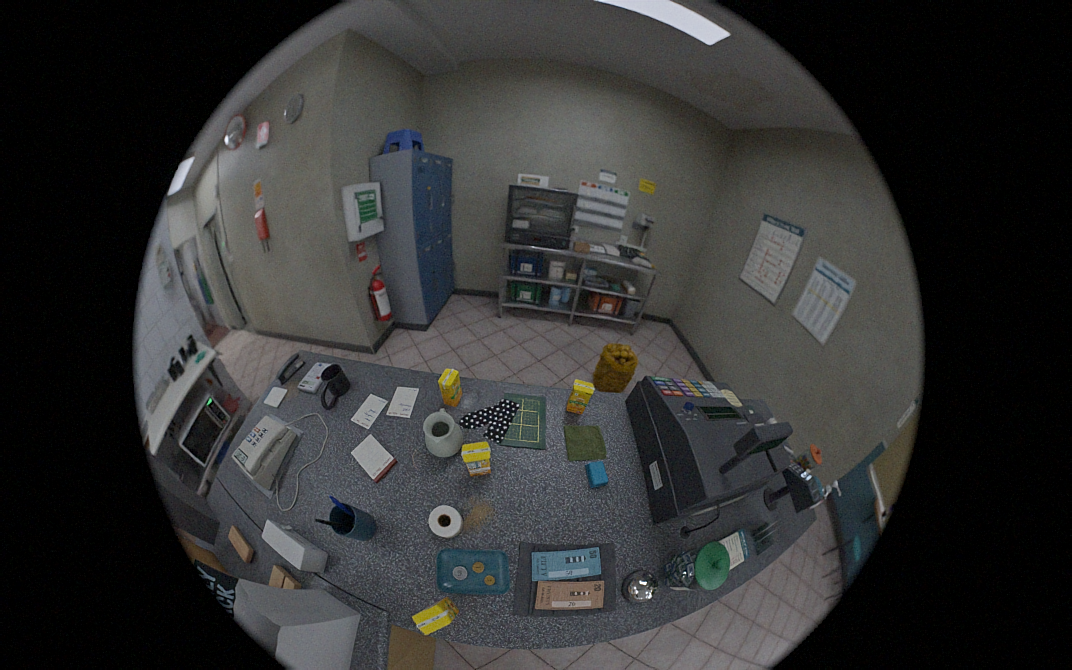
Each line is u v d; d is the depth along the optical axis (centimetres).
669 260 248.5
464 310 270.0
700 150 146.3
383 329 205.1
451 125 157.3
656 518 39.8
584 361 220.6
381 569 26.6
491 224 238.3
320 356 69.0
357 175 109.7
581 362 218.9
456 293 299.5
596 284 237.0
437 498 42.5
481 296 301.8
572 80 119.2
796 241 87.0
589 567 32.9
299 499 30.4
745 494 34.6
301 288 142.5
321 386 58.7
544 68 110.5
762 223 122.3
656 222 219.3
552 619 24.2
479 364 201.2
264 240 102.5
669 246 236.3
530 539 38.3
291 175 74.0
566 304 267.8
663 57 54.1
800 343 96.4
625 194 202.6
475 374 191.3
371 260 164.3
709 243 212.4
